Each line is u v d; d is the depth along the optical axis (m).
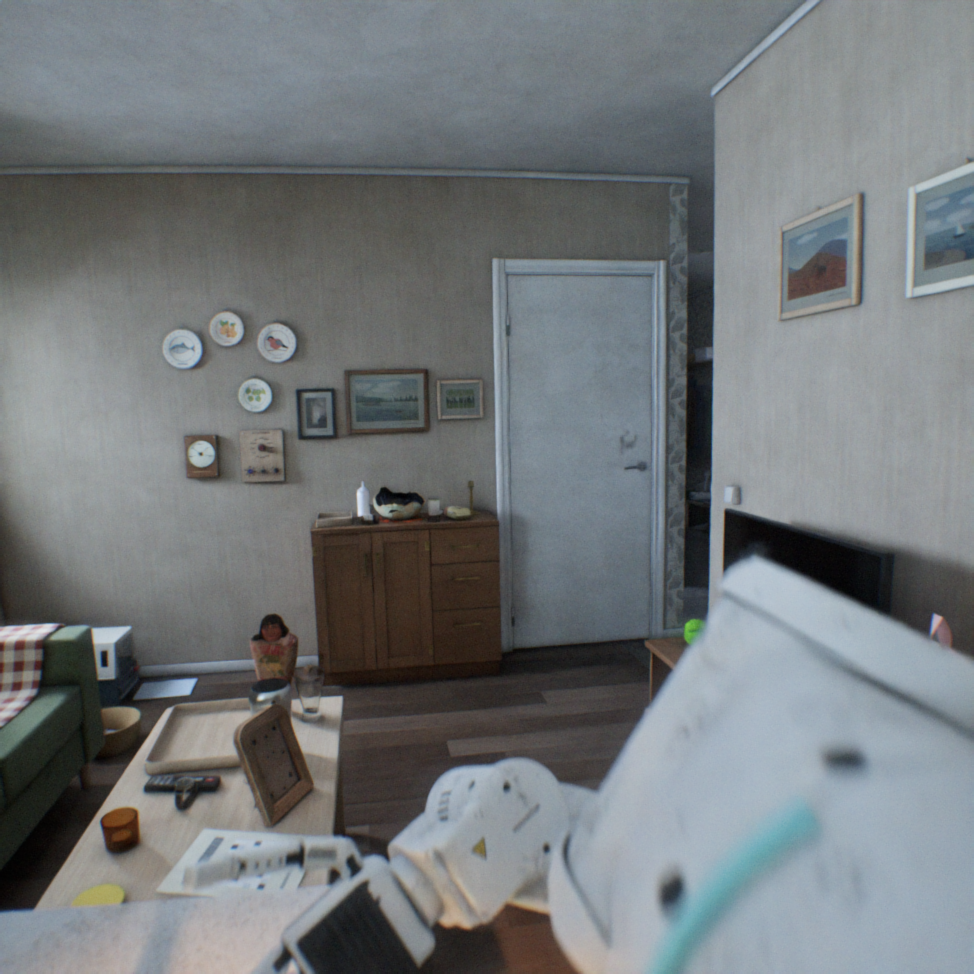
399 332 3.448
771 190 2.212
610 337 3.618
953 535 1.556
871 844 0.098
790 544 1.858
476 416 3.540
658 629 3.837
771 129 2.189
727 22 2.075
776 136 2.165
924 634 1.652
